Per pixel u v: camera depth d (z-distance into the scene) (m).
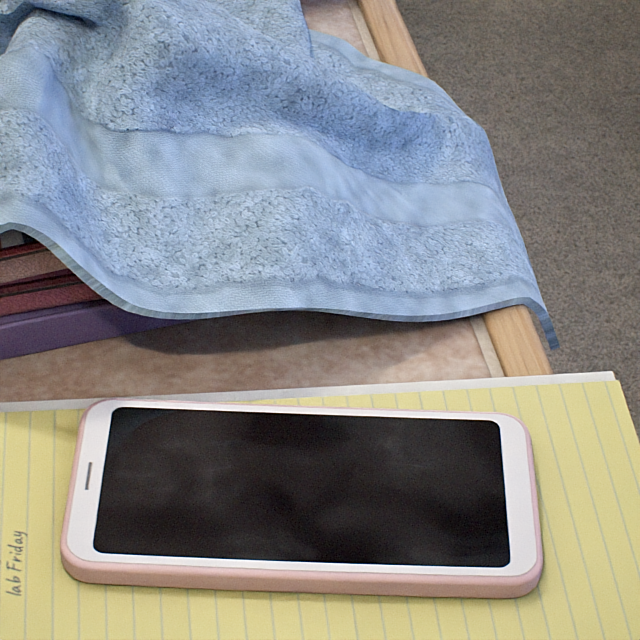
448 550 0.494
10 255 0.540
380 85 0.705
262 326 0.594
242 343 0.587
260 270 0.547
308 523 0.501
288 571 0.487
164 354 0.581
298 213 0.560
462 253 0.614
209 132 0.565
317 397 0.557
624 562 0.506
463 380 0.573
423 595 0.491
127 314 0.580
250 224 0.554
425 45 2.212
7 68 0.520
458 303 0.594
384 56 0.729
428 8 2.287
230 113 0.572
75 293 0.568
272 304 0.545
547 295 1.832
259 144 0.569
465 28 2.250
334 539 0.496
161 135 0.550
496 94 2.130
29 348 0.576
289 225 0.555
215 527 0.498
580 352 1.764
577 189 1.983
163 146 0.549
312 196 0.568
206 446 0.524
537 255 1.885
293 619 0.486
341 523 0.501
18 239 0.541
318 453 0.523
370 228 0.593
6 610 0.484
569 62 2.198
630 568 0.504
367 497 0.510
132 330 0.587
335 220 0.574
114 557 0.488
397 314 0.576
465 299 0.596
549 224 1.929
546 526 0.516
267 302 0.544
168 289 0.540
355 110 0.604
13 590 0.490
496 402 0.557
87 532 0.495
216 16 0.638
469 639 0.482
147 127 0.546
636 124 2.094
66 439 0.538
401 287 0.585
